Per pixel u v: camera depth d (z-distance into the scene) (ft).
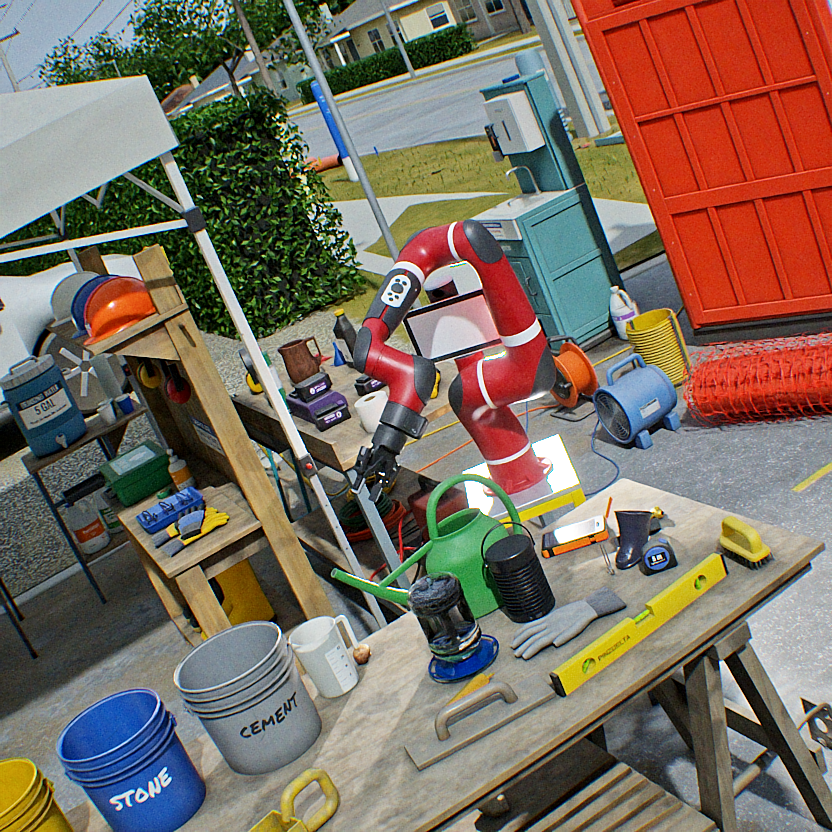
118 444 19.869
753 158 17.033
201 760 8.201
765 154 16.870
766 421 15.543
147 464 14.907
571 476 10.520
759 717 8.153
